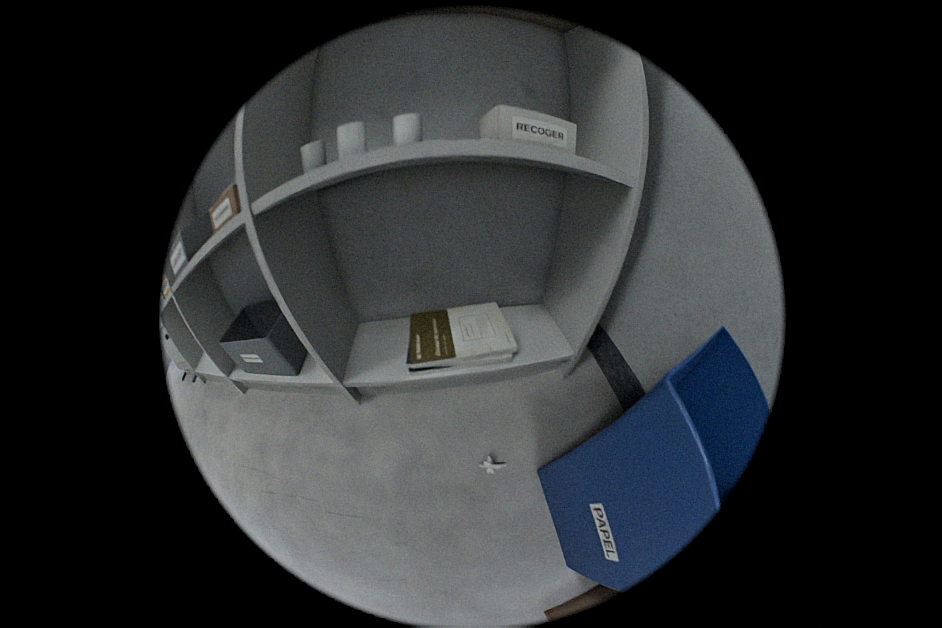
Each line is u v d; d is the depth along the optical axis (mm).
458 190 344
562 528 192
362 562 133
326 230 333
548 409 430
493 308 485
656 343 306
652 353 318
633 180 180
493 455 356
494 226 406
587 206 307
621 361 419
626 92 92
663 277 273
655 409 91
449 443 376
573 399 444
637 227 313
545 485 276
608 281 298
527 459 344
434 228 389
